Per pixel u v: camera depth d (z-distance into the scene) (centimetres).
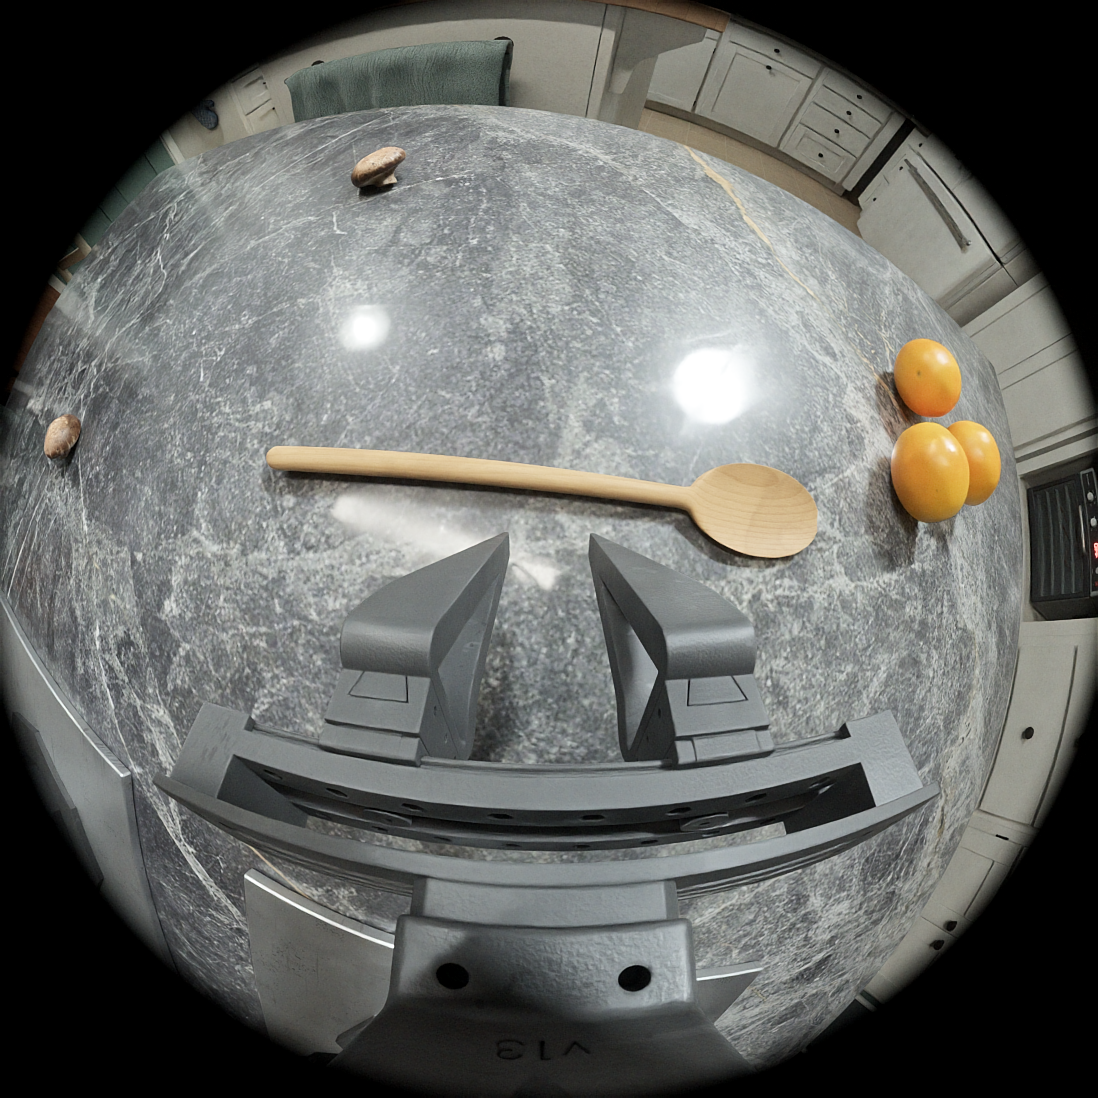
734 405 21.0
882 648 19.9
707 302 22.1
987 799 39.9
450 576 9.9
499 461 18.1
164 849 13.8
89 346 18.3
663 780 5.7
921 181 56.9
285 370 19.3
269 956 12.4
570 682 18.4
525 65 25.7
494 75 24.8
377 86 24.8
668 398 20.7
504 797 5.5
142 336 18.9
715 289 22.4
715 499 19.4
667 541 19.6
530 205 22.4
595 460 19.9
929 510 17.7
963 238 48.8
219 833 15.0
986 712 20.3
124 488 17.4
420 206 21.8
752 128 117.3
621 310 21.3
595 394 20.4
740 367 21.5
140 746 15.1
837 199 135.1
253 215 21.2
